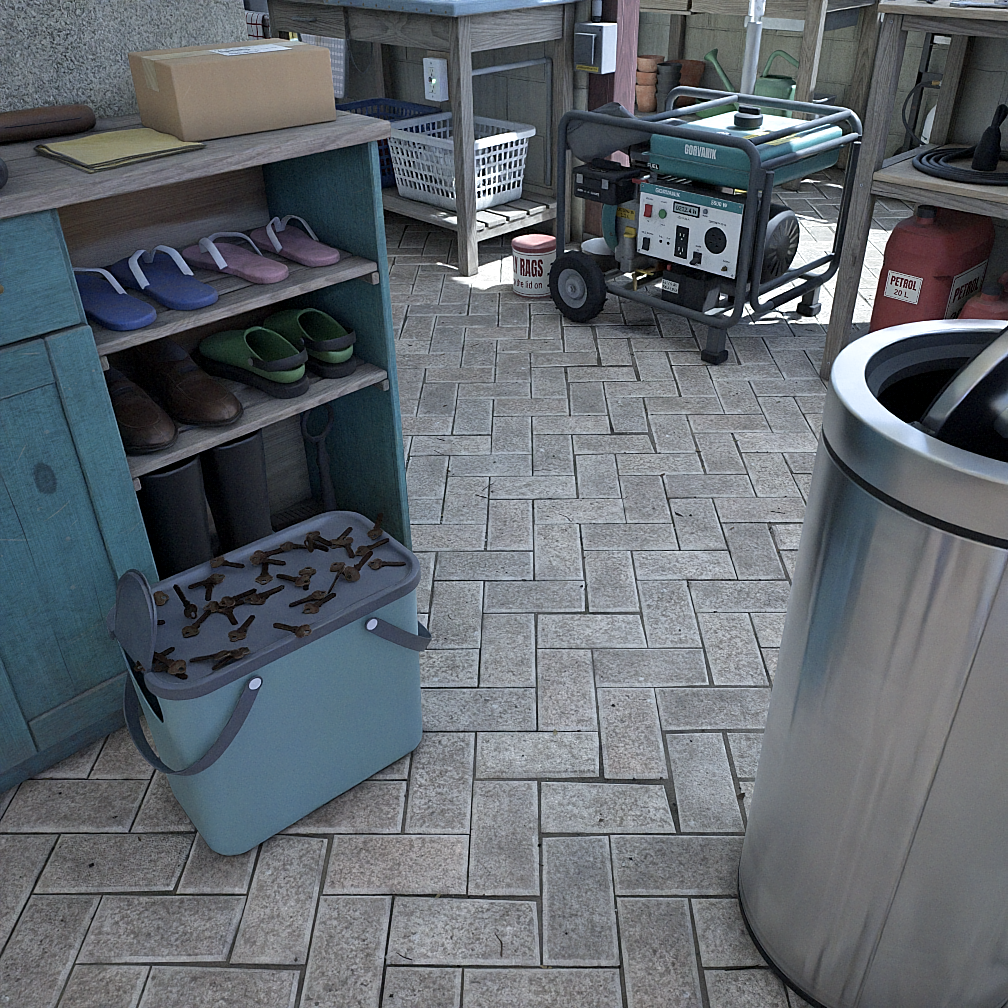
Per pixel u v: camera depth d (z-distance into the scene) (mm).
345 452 1891
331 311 1721
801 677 989
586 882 1305
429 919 1262
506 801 1424
